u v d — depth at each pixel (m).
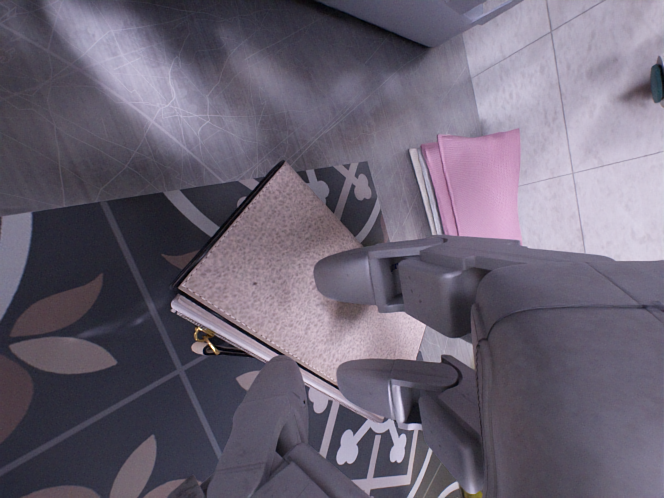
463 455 0.078
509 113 0.406
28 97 0.098
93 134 0.109
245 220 0.126
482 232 0.349
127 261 0.111
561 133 0.371
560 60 0.348
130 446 0.107
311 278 0.149
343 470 0.178
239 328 0.120
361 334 0.172
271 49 0.170
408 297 0.085
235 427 0.061
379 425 0.205
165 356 0.117
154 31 0.127
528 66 0.373
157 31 0.128
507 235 0.381
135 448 0.108
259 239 0.130
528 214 0.432
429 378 0.103
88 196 0.107
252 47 0.161
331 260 0.108
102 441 0.101
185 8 0.137
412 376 0.106
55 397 0.094
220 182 0.142
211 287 0.113
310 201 0.153
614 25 0.308
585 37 0.326
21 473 0.088
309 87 0.189
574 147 0.367
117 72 0.116
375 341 0.180
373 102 0.239
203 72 0.141
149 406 0.112
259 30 0.166
